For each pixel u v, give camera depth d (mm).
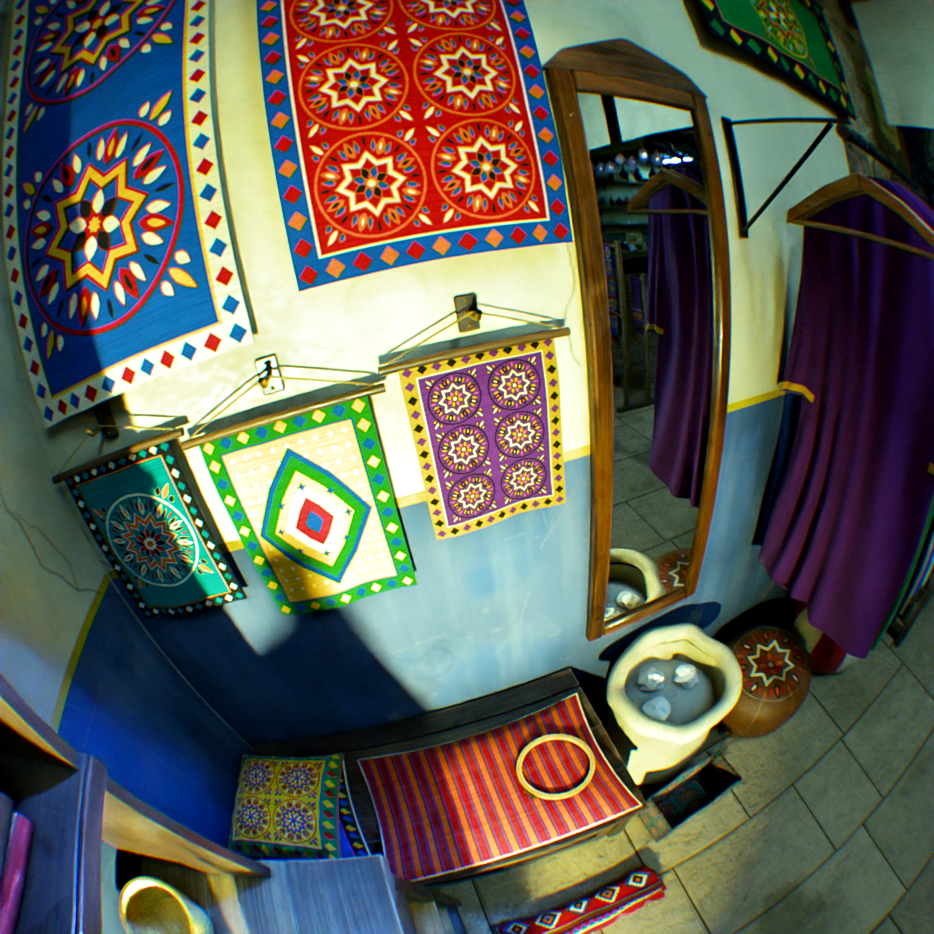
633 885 735
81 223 433
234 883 378
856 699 1007
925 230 299
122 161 411
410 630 999
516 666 1164
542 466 836
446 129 537
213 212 512
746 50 498
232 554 803
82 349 519
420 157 554
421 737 1090
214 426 692
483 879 916
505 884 888
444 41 455
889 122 513
